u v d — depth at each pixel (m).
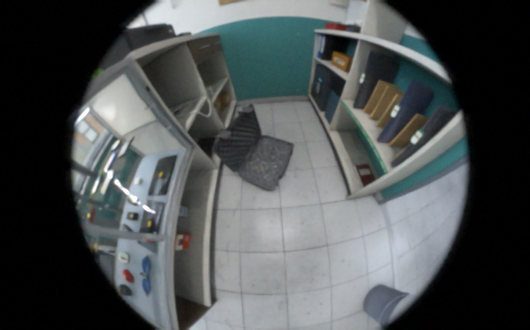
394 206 0.669
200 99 0.693
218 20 0.575
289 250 0.636
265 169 0.846
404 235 0.526
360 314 0.302
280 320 0.378
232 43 0.805
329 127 0.959
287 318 0.384
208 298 0.398
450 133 0.114
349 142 0.906
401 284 0.324
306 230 0.692
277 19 0.626
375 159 0.751
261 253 0.637
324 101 1.030
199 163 0.765
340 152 0.859
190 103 0.686
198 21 0.532
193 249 0.562
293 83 1.255
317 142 1.061
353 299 0.387
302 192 0.830
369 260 0.513
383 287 0.343
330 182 0.849
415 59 0.133
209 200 0.734
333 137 0.944
